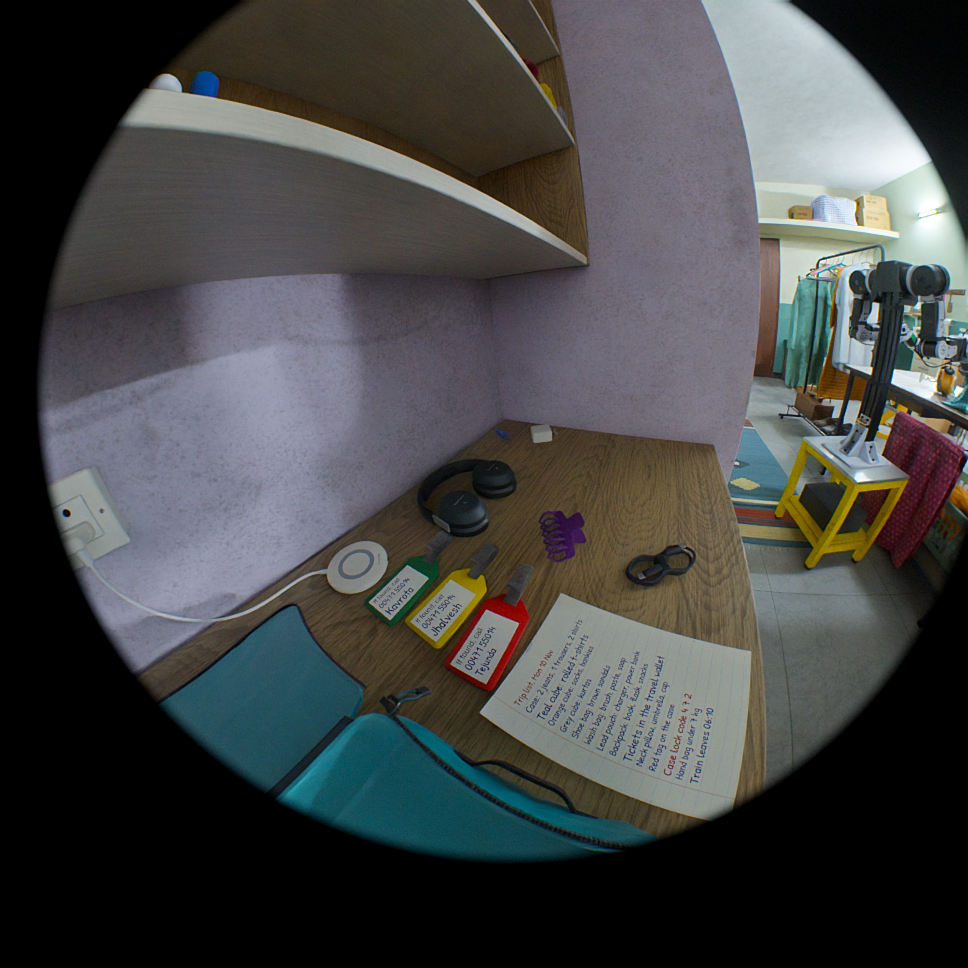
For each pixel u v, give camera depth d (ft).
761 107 3.485
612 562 0.909
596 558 0.943
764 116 3.761
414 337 1.539
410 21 0.423
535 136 1.298
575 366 2.029
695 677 0.420
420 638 0.647
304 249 0.639
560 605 0.753
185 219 0.246
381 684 0.478
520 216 0.820
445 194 0.515
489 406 2.329
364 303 1.214
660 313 1.605
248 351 0.755
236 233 0.386
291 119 0.206
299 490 0.955
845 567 1.697
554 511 1.161
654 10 0.732
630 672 0.492
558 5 0.965
